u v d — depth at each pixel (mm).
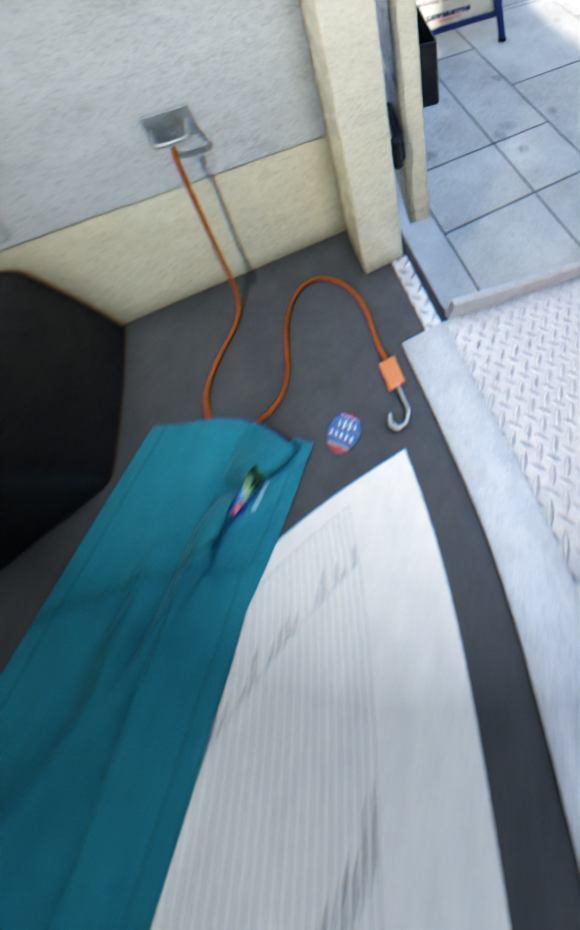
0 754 780
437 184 2126
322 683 754
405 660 757
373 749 731
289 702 751
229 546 828
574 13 3177
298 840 716
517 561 800
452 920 695
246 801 729
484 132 2362
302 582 800
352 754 731
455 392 970
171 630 773
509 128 2381
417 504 848
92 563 844
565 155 2247
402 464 887
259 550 821
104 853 726
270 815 723
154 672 764
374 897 701
